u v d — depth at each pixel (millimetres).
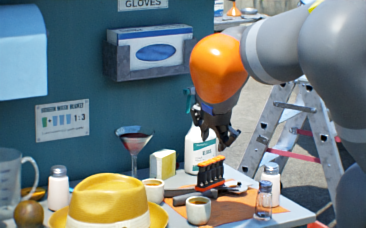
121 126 2526
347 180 1928
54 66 2379
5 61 2126
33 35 2146
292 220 2275
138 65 2416
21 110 2364
